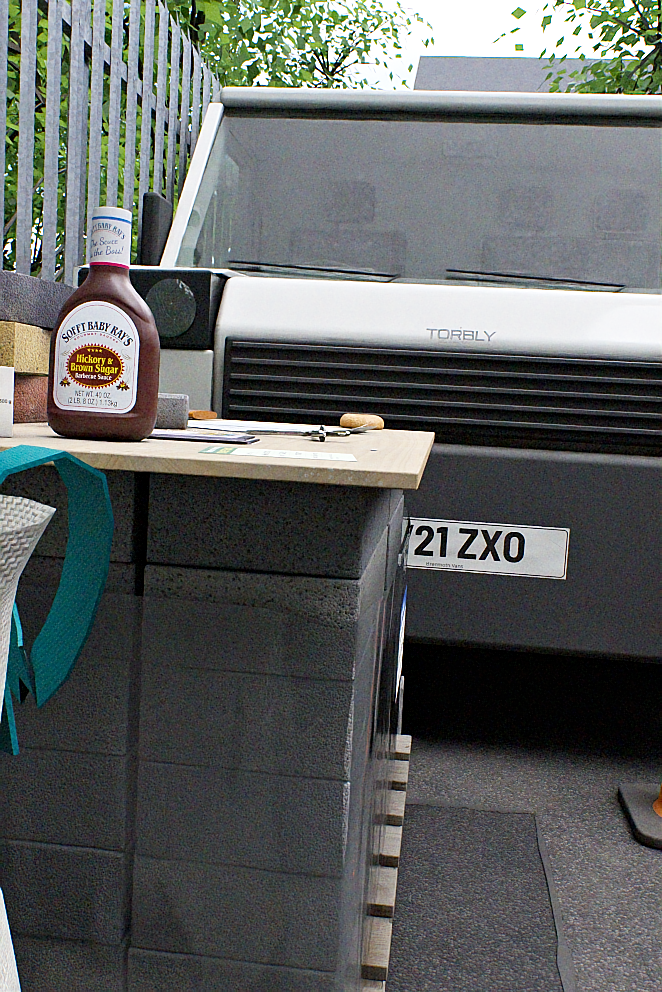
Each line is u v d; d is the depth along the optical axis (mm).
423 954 1419
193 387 2185
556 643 2096
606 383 2045
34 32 2387
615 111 3461
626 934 1508
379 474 804
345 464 851
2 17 2229
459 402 2079
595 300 2132
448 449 2091
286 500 931
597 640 2085
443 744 2295
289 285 2213
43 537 957
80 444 917
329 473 809
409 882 1631
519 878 1668
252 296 2201
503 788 2053
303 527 931
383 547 1277
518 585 2095
